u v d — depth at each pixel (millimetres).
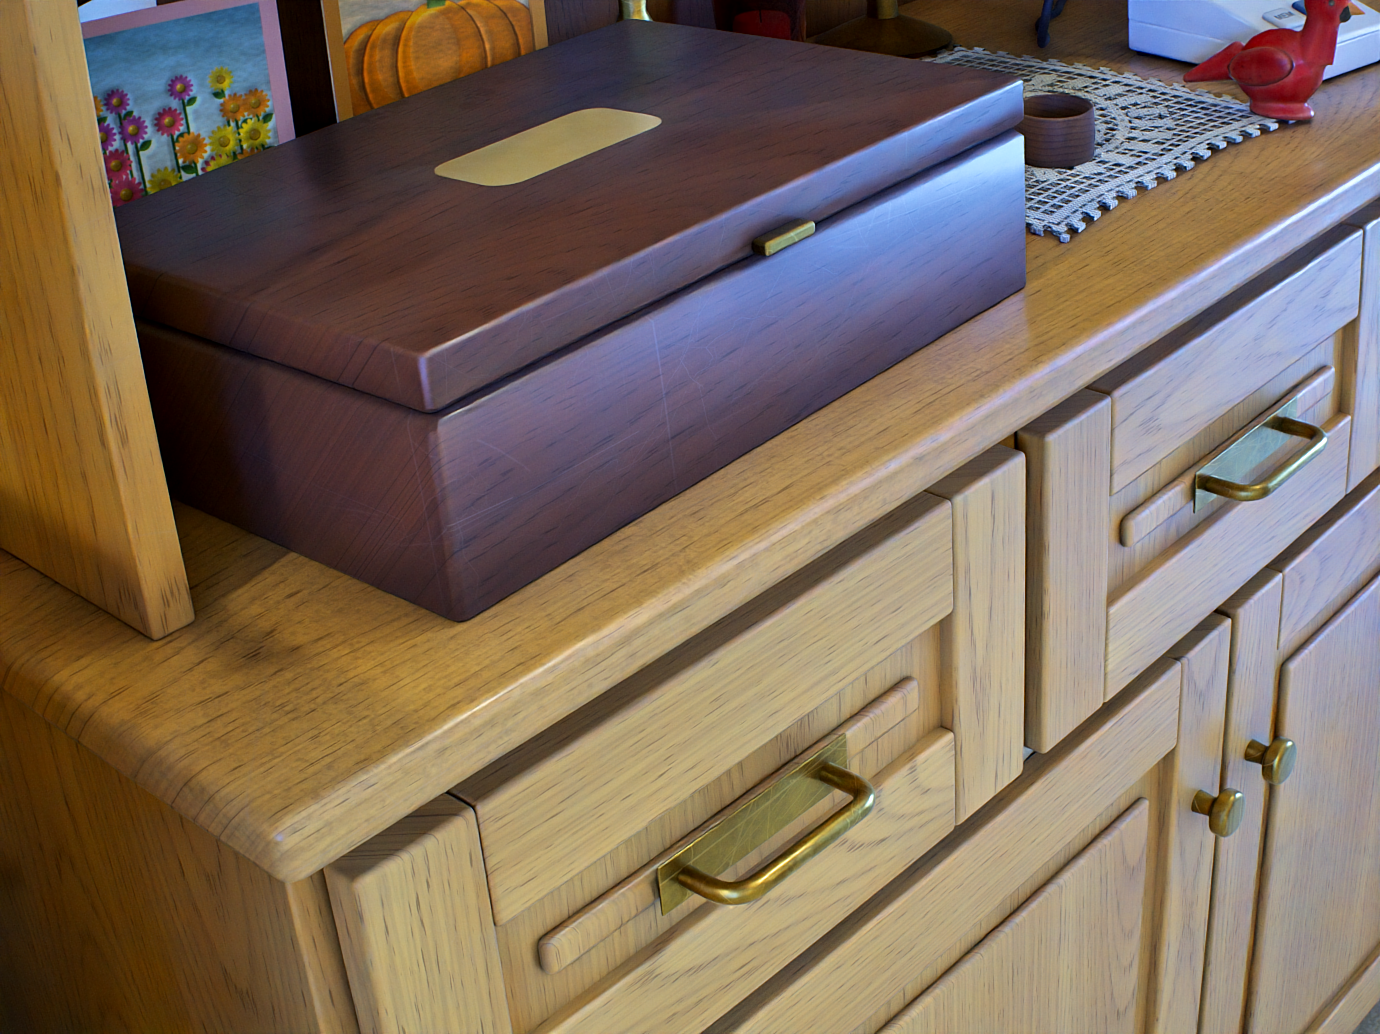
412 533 683
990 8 1384
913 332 855
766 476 769
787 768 814
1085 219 994
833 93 867
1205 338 978
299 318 679
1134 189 1028
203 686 663
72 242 622
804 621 786
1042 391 844
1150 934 1151
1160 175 1045
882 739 869
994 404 821
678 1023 797
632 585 703
